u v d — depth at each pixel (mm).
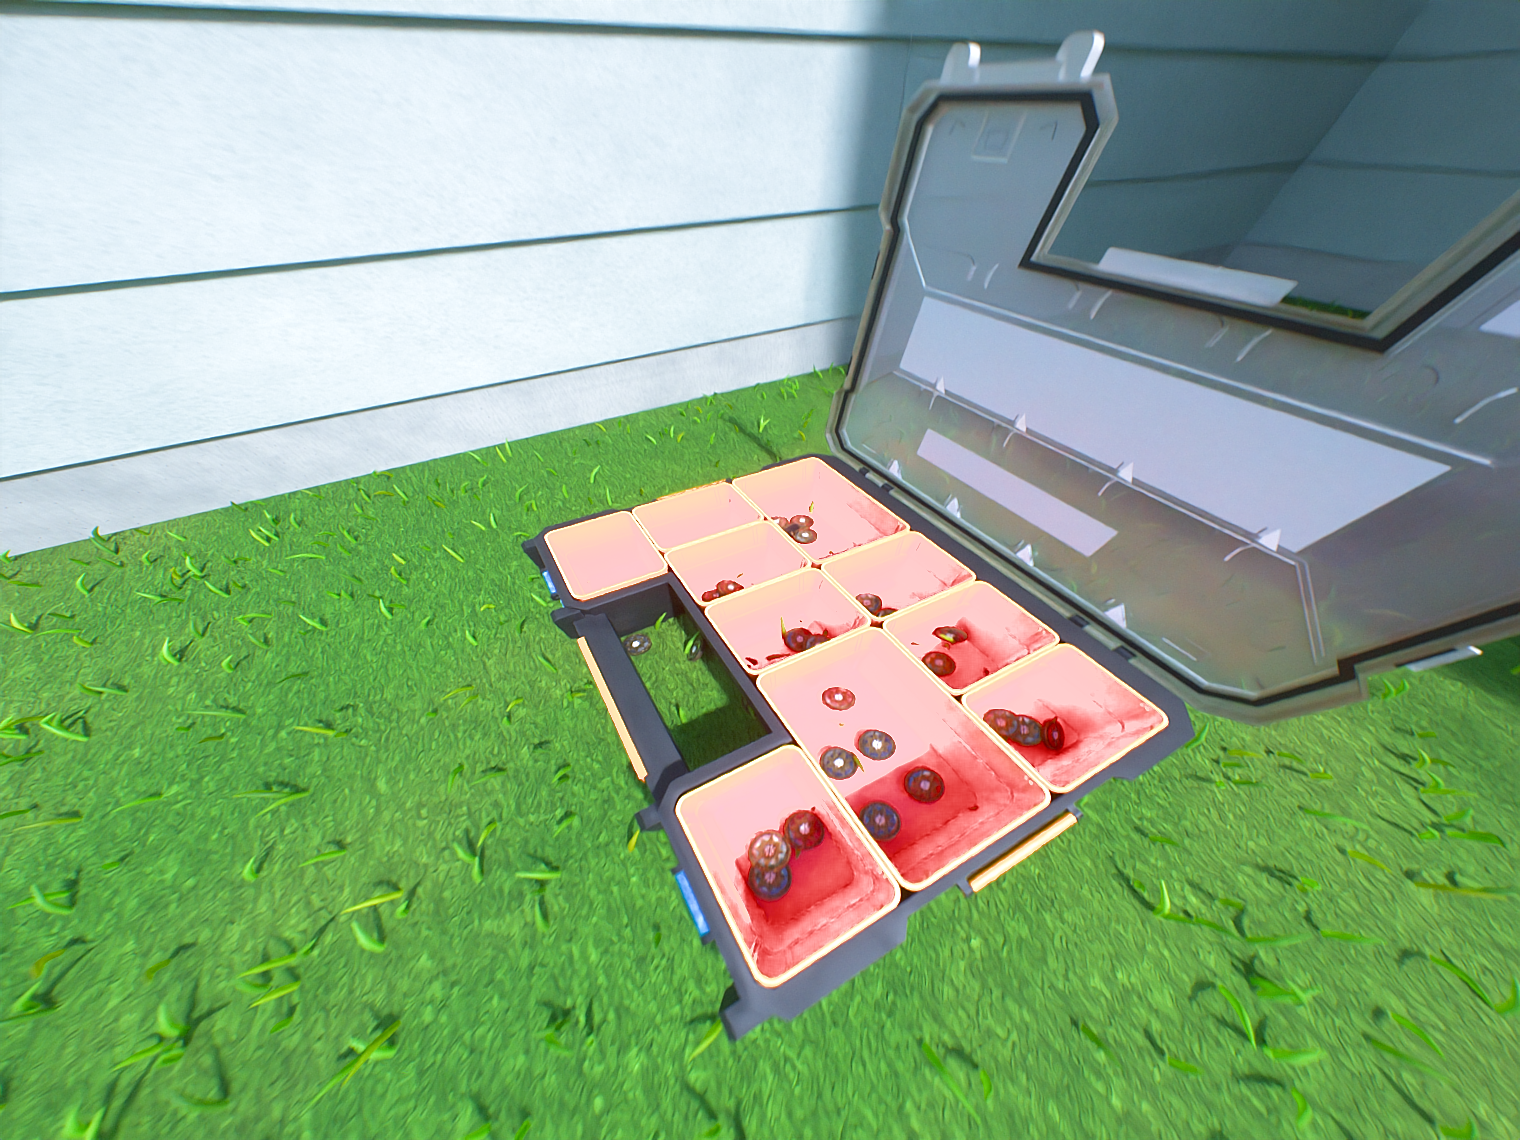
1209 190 970
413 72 388
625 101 460
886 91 557
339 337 502
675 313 650
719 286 649
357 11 351
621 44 429
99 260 387
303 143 389
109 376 445
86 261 385
